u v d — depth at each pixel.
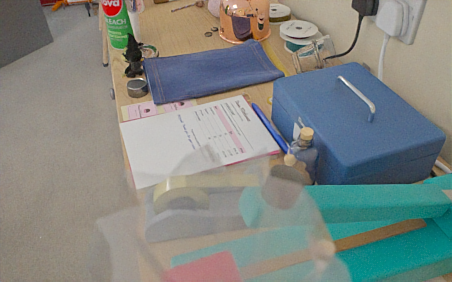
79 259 1.348
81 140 1.829
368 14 0.639
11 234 1.435
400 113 0.511
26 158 1.745
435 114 0.574
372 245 0.394
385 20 0.590
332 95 0.546
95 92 2.132
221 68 0.749
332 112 0.517
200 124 0.606
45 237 1.421
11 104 2.067
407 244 0.394
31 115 1.988
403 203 0.351
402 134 0.480
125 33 0.803
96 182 1.622
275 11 0.911
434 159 0.498
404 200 0.354
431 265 0.384
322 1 0.821
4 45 2.327
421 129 0.486
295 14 0.959
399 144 0.466
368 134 0.481
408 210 0.358
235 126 0.600
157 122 0.612
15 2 2.296
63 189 1.597
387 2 0.578
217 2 0.892
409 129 0.486
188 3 1.010
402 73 0.625
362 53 0.720
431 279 0.417
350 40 0.749
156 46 0.835
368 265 0.377
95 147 1.789
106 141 1.819
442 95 0.553
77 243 1.398
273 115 0.613
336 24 0.786
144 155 0.555
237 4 0.783
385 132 0.483
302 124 0.520
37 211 1.514
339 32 0.782
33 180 1.641
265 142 0.570
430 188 0.383
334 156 0.459
